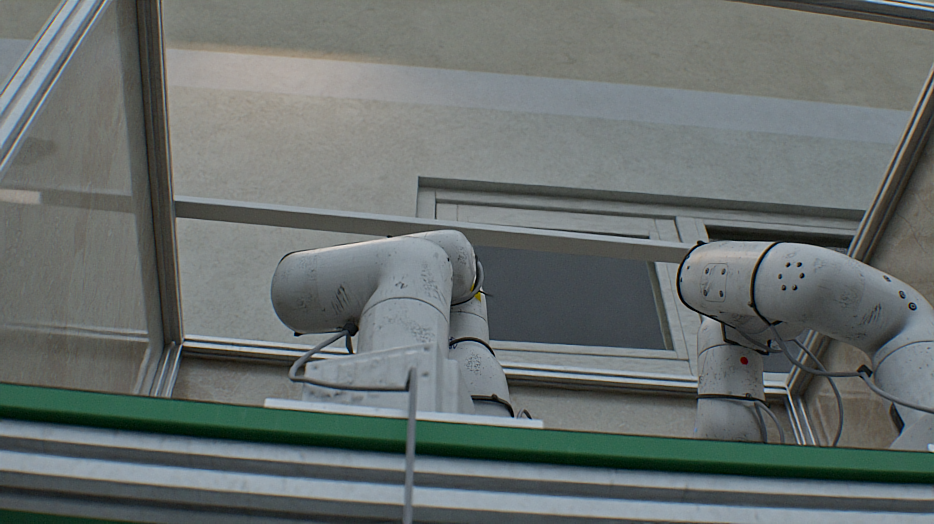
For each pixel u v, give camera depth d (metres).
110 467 0.610
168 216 1.561
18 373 1.008
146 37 1.364
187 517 0.625
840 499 0.671
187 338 1.760
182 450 0.628
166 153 1.487
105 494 0.609
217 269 2.115
